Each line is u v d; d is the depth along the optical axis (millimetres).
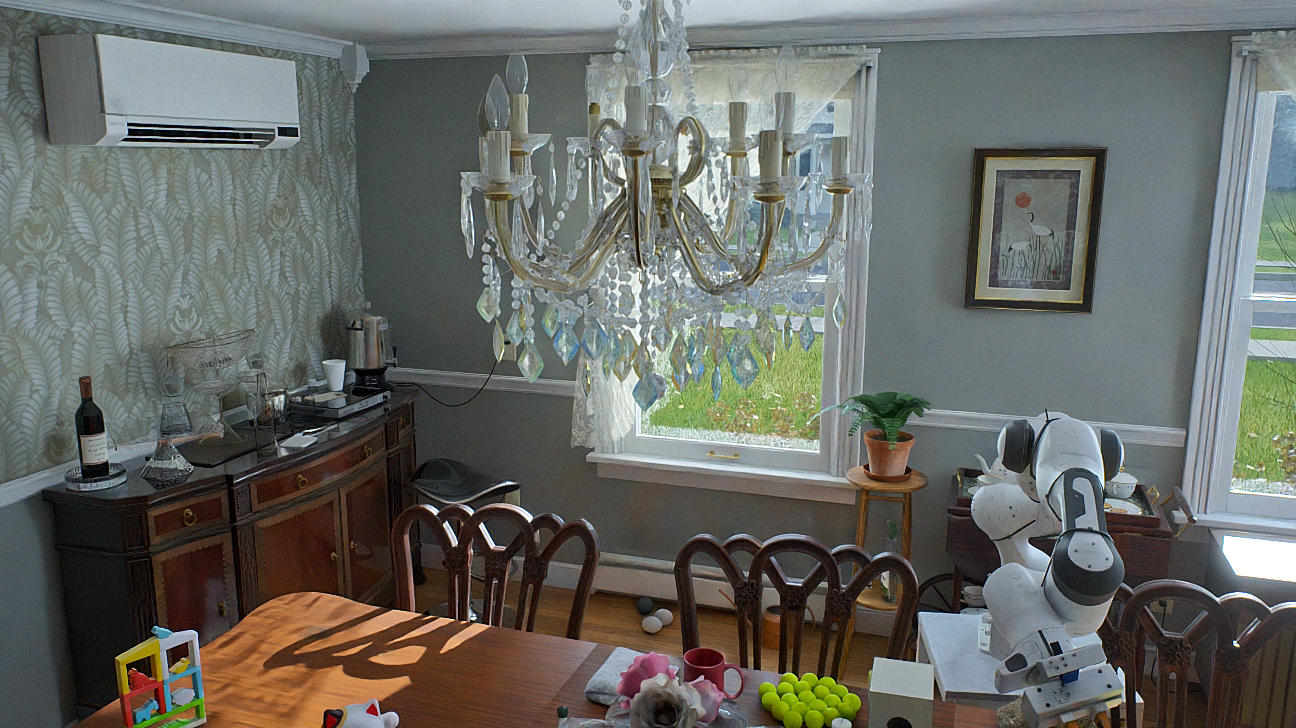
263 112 3432
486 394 4331
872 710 1781
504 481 3796
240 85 3320
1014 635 1535
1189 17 3199
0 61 2757
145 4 3120
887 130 3585
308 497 3415
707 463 4047
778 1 3052
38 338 2925
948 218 3575
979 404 3664
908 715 1764
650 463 4069
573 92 3940
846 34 3552
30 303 2893
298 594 2474
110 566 2947
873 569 2162
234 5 3151
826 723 1888
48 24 2887
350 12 3296
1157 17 3225
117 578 2947
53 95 2876
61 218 2970
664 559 4204
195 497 3060
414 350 4407
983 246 3539
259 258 3784
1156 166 3329
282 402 3620
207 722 1911
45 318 2943
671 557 4192
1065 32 3329
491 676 2083
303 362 4070
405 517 2448
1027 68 3399
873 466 3483
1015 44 3397
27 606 2951
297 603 2424
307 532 3437
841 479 3847
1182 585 1982
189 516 3051
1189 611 3565
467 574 2423
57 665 3063
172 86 3049
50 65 2859
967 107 3484
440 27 3665
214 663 2135
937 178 3561
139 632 2974
